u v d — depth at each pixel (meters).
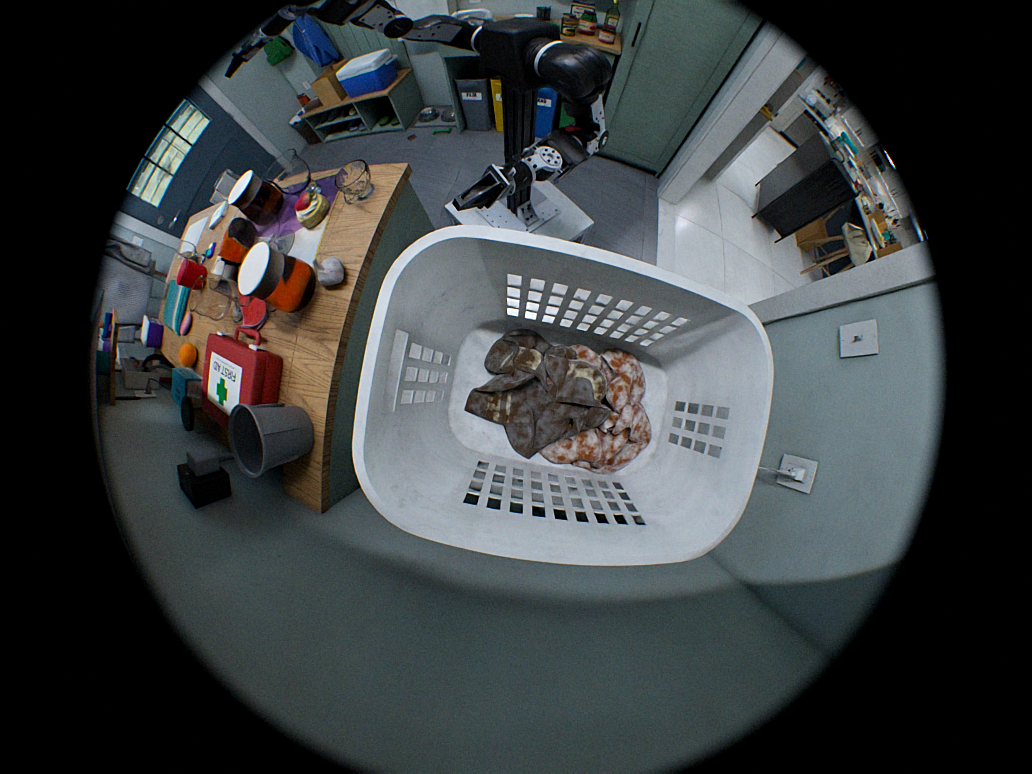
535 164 0.385
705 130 0.774
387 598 0.291
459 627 0.277
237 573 0.162
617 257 0.310
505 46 0.248
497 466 0.569
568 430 0.541
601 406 0.505
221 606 0.089
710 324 0.373
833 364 0.306
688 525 0.354
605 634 0.290
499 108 1.236
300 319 0.438
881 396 0.155
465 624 0.287
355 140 1.489
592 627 0.309
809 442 0.347
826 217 1.208
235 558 0.184
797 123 1.064
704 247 1.455
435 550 0.466
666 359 0.545
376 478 0.314
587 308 0.442
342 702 0.080
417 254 0.311
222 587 0.117
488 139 1.480
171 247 0.584
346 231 0.444
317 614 0.195
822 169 0.549
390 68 0.907
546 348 0.565
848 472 0.209
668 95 0.753
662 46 0.450
